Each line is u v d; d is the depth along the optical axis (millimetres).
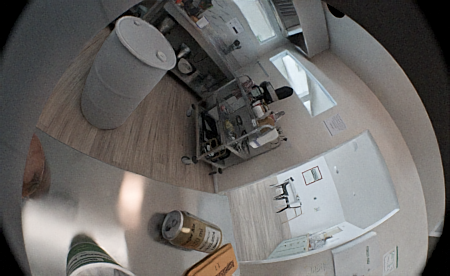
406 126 546
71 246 70
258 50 2319
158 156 1282
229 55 2339
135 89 667
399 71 430
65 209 88
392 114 749
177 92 2024
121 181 186
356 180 2301
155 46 648
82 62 738
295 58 1922
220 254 277
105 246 113
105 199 150
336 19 916
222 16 1723
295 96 1690
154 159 1225
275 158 1551
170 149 1464
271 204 3879
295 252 1869
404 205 429
